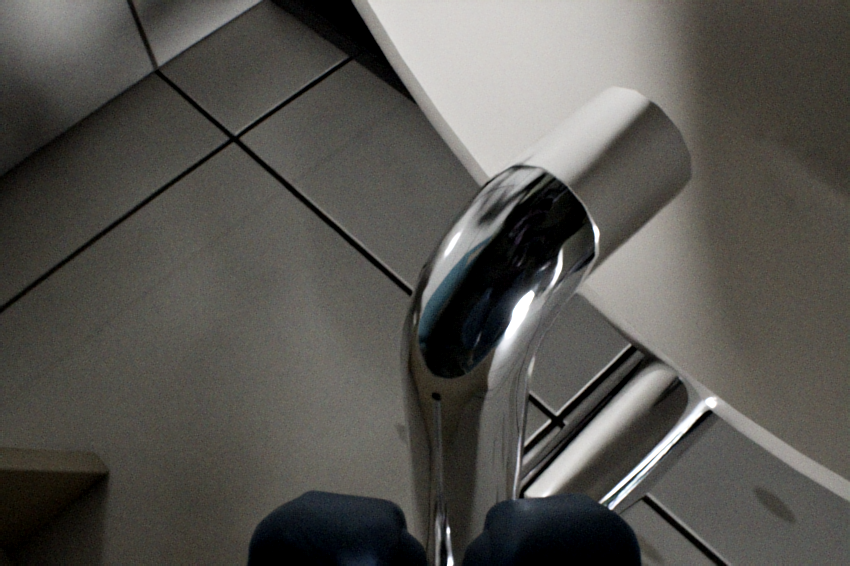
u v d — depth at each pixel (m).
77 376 0.374
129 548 0.334
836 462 0.255
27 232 0.415
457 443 0.159
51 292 0.396
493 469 0.170
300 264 0.395
